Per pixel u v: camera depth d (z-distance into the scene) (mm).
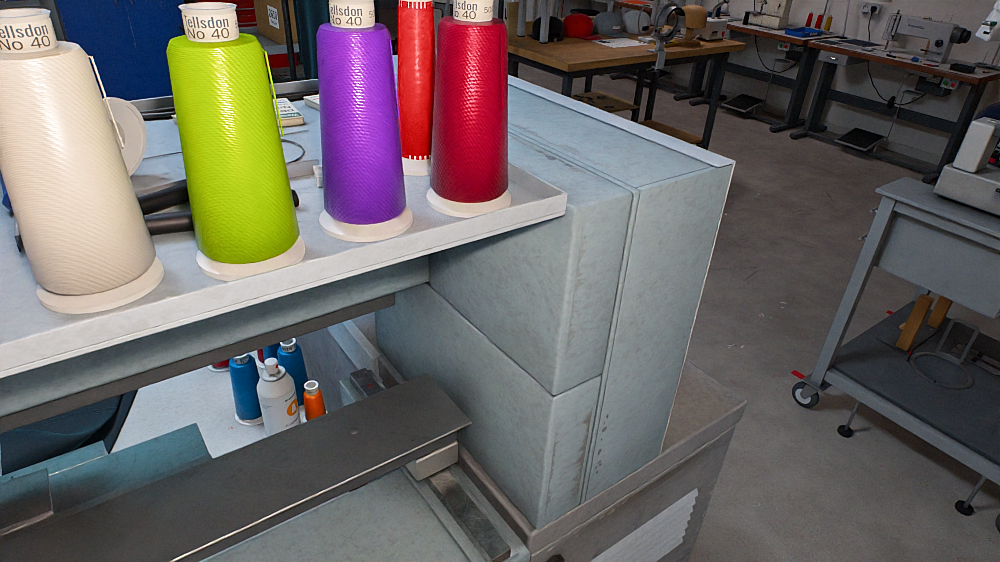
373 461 552
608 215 435
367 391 744
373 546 589
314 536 595
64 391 465
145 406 993
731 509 1877
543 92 650
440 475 642
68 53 243
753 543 1777
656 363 576
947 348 2277
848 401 2324
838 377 2127
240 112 275
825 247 3409
